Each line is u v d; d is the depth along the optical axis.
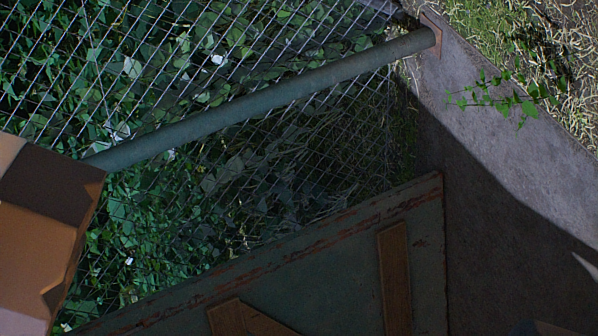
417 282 3.134
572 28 2.131
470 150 2.754
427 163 3.030
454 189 2.933
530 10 2.248
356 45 2.923
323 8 2.741
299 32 2.640
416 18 2.752
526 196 2.573
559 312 2.639
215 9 2.555
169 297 2.655
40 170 0.101
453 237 3.061
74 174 0.103
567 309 2.594
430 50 2.729
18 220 0.094
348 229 2.862
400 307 3.123
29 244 0.095
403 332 3.195
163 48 2.558
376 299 3.077
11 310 0.098
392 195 2.880
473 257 2.988
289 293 2.873
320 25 2.758
